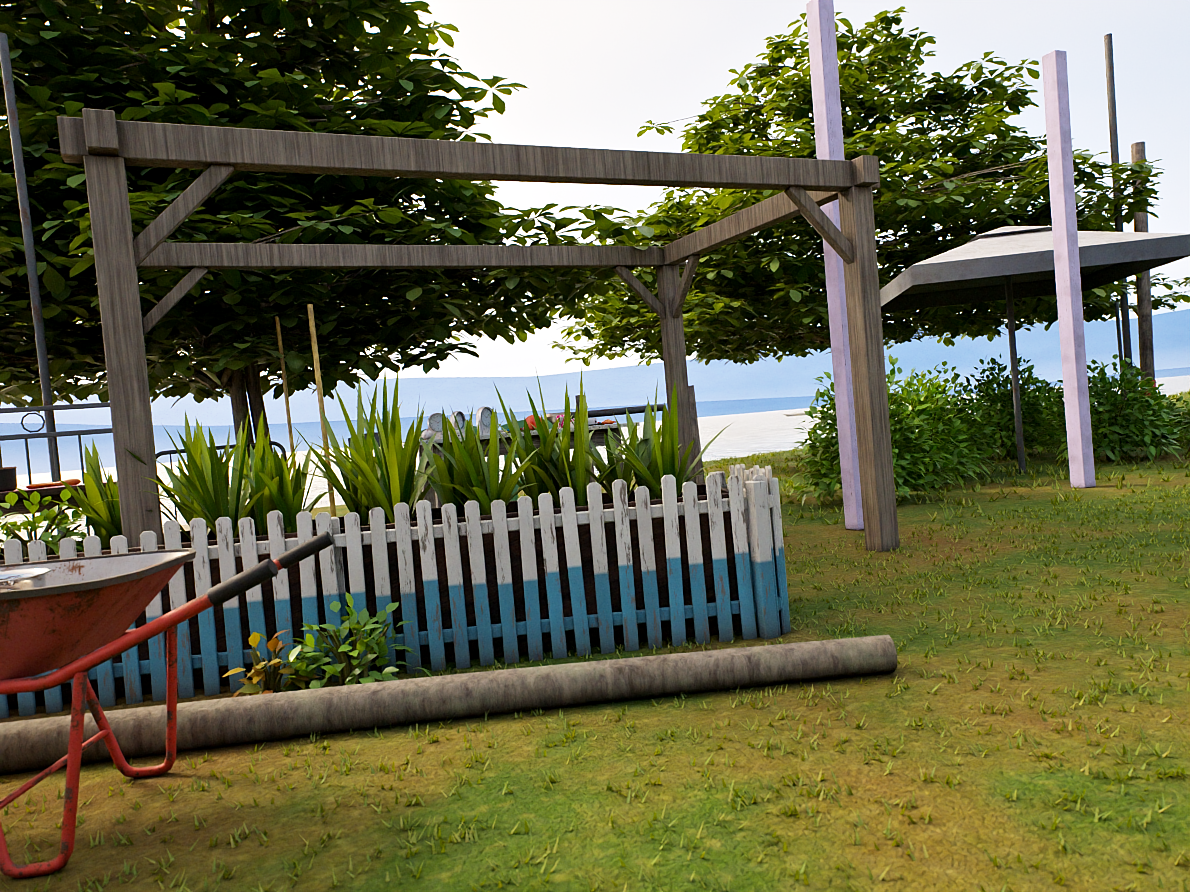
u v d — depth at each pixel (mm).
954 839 1489
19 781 2174
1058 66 6281
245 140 3231
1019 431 7798
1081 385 6333
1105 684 2193
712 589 2978
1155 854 1402
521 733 2175
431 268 5484
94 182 3030
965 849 1455
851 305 4396
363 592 2811
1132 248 6753
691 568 2875
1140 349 11327
